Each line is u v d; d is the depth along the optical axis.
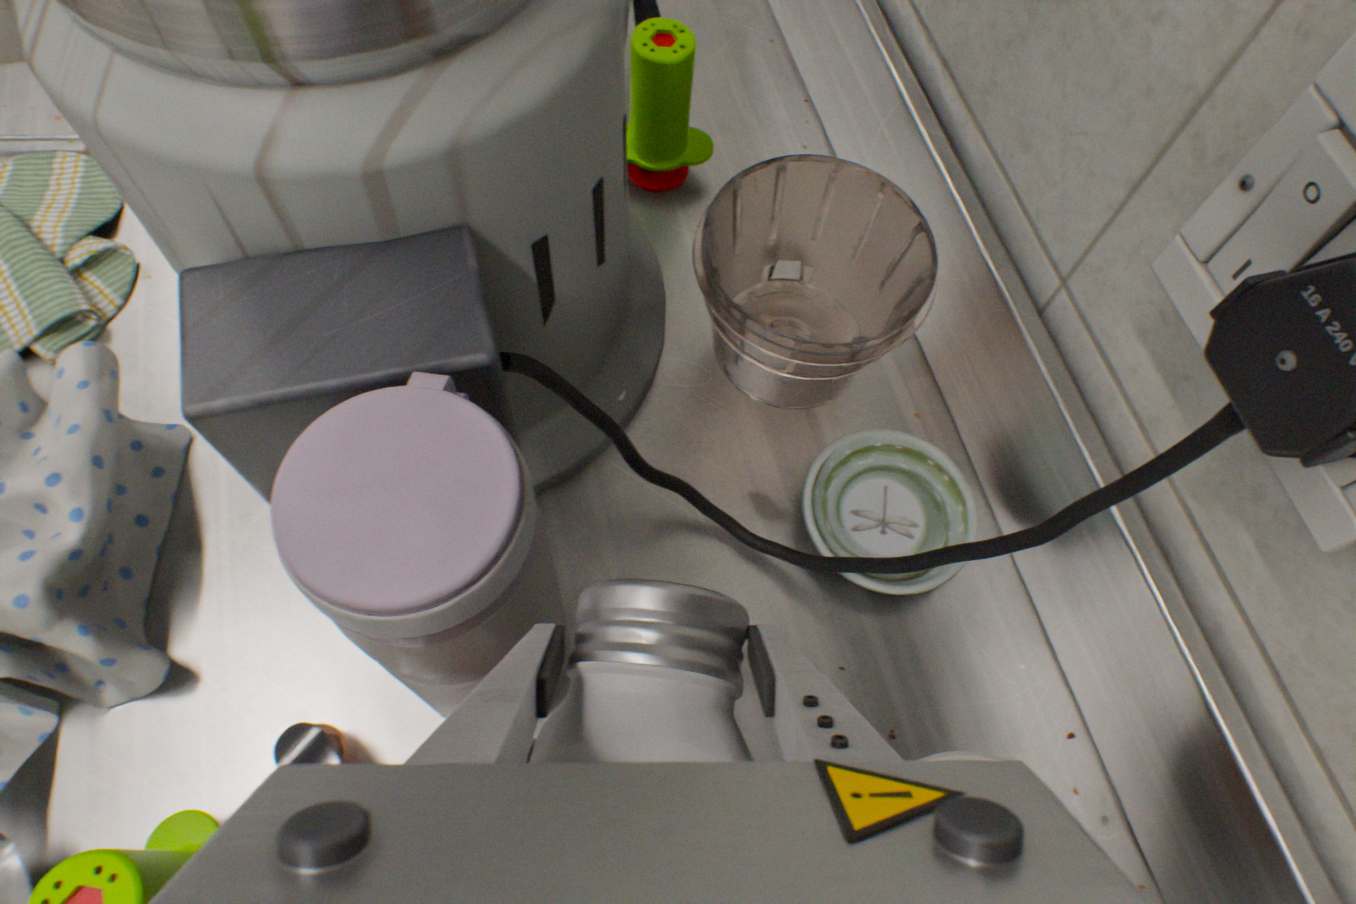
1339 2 0.260
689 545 0.472
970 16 0.444
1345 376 0.211
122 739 0.411
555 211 0.340
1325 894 0.322
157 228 0.322
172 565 0.449
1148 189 0.349
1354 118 0.223
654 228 0.565
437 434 0.249
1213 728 0.352
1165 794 0.390
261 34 0.243
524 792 0.067
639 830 0.062
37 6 0.278
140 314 0.513
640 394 0.495
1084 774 0.432
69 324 0.497
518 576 0.260
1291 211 0.244
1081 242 0.396
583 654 0.183
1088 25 0.363
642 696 0.174
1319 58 0.269
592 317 0.428
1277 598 0.328
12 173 0.546
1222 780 0.353
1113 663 0.409
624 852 0.059
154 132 0.267
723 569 0.467
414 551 0.234
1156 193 0.346
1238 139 0.304
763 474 0.493
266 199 0.280
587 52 0.302
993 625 0.463
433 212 0.299
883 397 0.520
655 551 0.469
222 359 0.278
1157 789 0.395
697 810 0.065
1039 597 0.461
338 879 0.056
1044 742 0.438
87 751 0.408
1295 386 0.225
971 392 0.487
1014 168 0.434
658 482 0.442
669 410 0.507
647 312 0.510
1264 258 0.258
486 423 0.252
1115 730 0.418
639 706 0.172
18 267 0.495
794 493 0.489
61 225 0.520
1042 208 0.418
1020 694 0.448
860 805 0.065
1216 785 0.357
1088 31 0.364
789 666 0.166
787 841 0.061
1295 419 0.227
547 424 0.465
